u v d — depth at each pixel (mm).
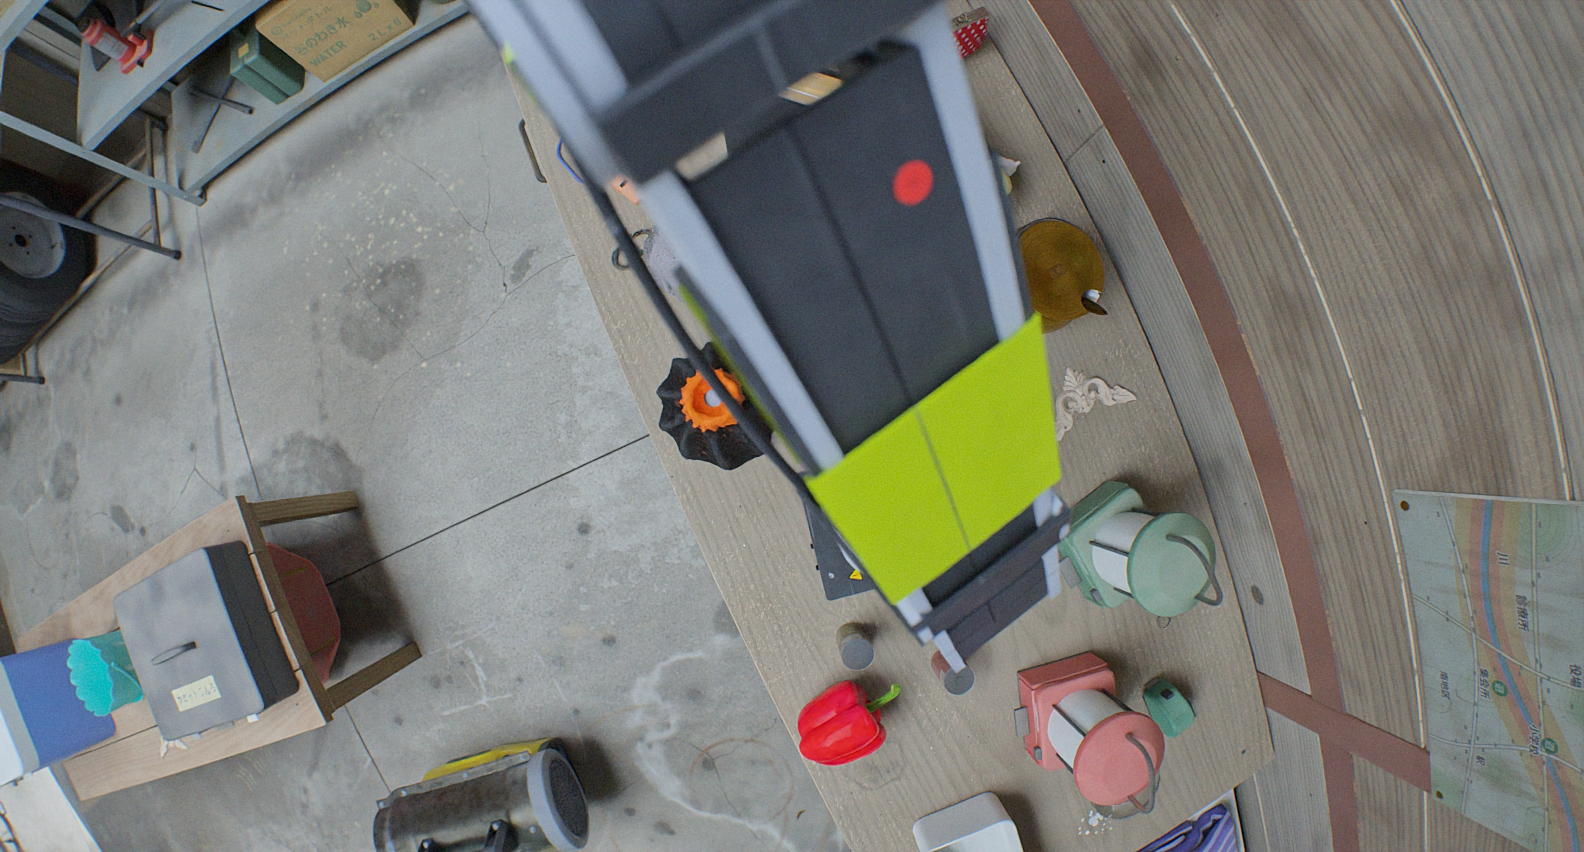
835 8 80
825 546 663
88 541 1462
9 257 1126
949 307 137
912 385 146
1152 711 652
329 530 1469
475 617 1460
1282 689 623
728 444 635
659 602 1463
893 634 673
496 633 1458
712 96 81
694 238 101
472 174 1517
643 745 1444
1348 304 390
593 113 77
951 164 116
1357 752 492
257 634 947
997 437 167
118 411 1485
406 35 1438
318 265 1506
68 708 873
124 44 969
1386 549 416
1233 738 664
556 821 1122
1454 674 345
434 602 1461
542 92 73
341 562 1465
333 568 1464
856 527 162
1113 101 566
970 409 155
